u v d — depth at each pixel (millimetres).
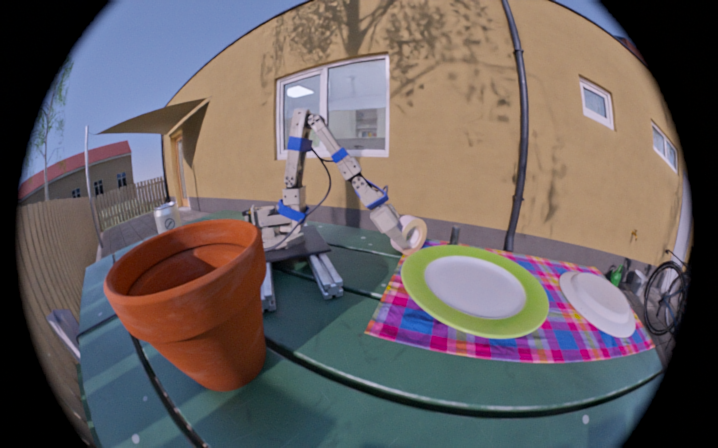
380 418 133
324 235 543
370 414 137
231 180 3083
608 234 1058
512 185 1536
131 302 62
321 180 2370
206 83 2638
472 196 1749
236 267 113
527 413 105
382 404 146
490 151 1529
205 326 94
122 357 116
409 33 1352
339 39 1627
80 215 939
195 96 2885
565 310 212
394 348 211
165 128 3262
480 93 1359
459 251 400
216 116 2776
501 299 261
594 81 585
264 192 2827
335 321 254
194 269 189
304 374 176
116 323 159
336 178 2282
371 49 1571
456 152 1674
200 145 3226
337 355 202
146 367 135
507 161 1485
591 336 141
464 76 1354
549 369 134
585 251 1282
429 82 1517
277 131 2447
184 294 82
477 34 1082
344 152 326
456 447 94
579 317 186
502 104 1306
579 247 1317
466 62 1281
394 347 212
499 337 178
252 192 2941
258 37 1924
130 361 119
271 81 2141
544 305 209
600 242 1144
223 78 2436
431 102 1591
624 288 874
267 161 2612
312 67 1922
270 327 236
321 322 251
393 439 112
